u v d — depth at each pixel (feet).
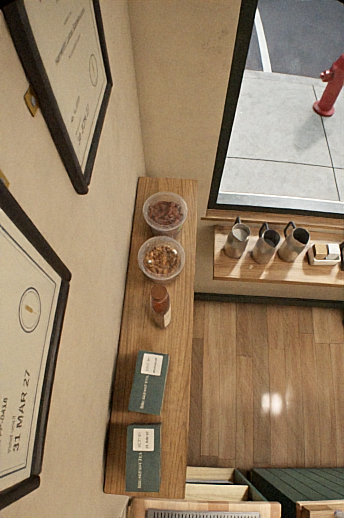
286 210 4.316
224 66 2.272
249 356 7.337
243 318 7.640
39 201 0.962
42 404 0.986
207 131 2.935
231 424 6.831
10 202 0.705
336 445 6.677
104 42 1.296
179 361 2.404
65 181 1.165
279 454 6.624
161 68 2.322
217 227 4.508
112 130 1.826
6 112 0.713
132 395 2.051
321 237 4.480
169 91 2.529
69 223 1.246
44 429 0.975
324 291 6.830
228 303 7.765
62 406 1.277
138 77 2.408
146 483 1.875
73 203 1.274
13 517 0.843
